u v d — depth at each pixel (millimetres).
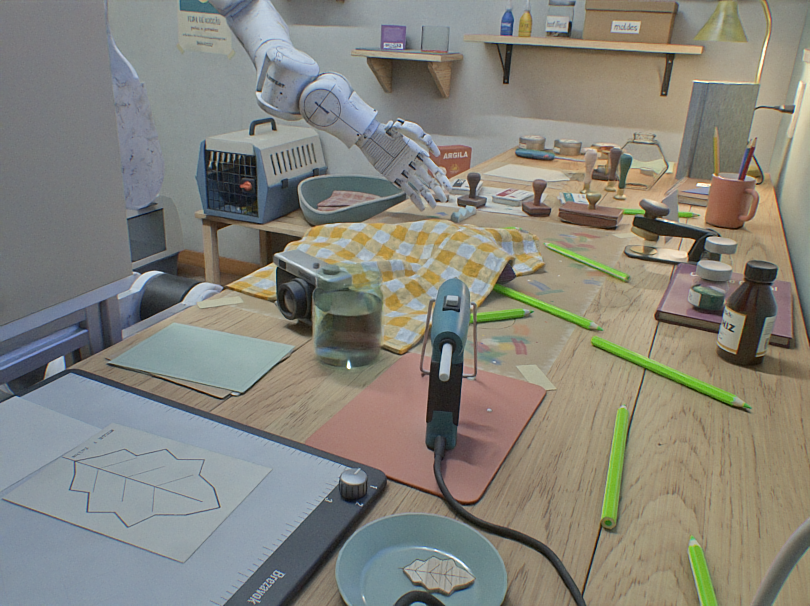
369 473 515
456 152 2240
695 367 722
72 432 546
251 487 492
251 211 2489
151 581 408
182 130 2930
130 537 440
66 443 532
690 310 830
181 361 678
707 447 583
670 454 571
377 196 2493
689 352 755
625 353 728
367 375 675
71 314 740
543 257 1041
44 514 458
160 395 623
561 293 904
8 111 613
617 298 897
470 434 579
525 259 994
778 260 1081
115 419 567
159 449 529
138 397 600
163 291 1644
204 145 2363
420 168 1184
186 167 2987
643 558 457
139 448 529
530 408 623
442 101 2416
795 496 526
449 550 447
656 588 433
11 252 643
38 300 680
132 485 488
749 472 552
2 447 524
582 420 614
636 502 511
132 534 443
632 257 1057
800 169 1327
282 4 2548
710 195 1251
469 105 2381
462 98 2383
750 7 1954
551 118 2281
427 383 658
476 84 2347
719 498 519
